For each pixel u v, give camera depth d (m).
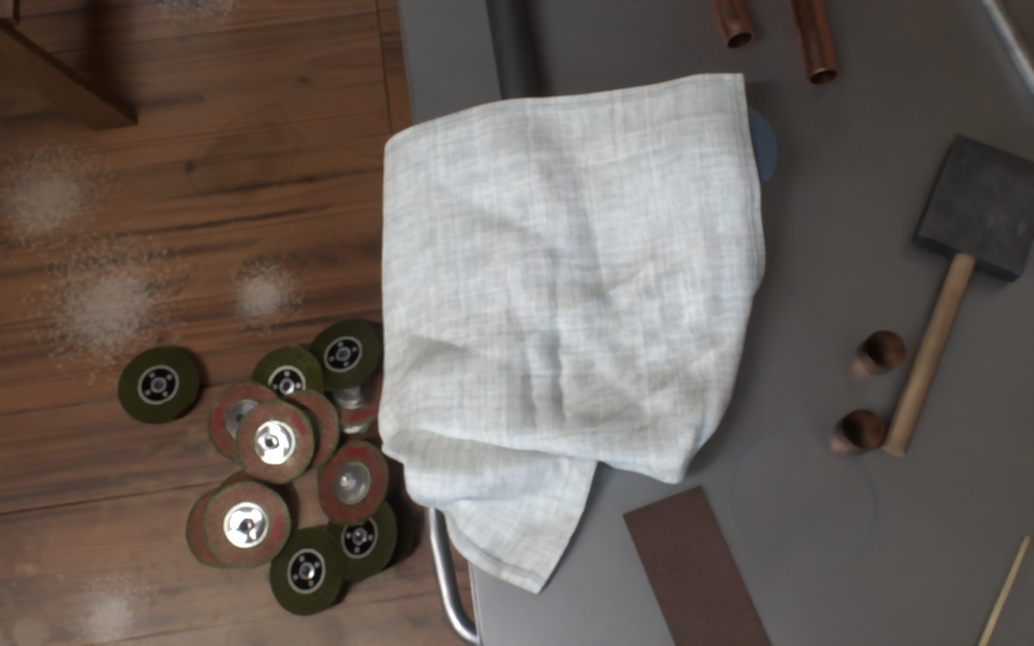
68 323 1.369
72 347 1.357
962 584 0.405
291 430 1.270
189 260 1.399
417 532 1.262
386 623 1.223
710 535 0.412
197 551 1.255
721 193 0.421
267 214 1.423
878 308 0.447
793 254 0.457
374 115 1.478
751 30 0.484
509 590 0.407
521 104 0.462
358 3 1.549
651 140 0.436
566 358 0.425
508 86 0.470
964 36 0.497
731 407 0.432
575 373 0.423
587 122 0.456
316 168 1.448
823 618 0.401
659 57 0.496
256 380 1.321
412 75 0.494
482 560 0.409
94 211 1.429
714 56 0.495
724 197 0.422
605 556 0.411
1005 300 0.448
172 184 1.442
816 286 0.451
